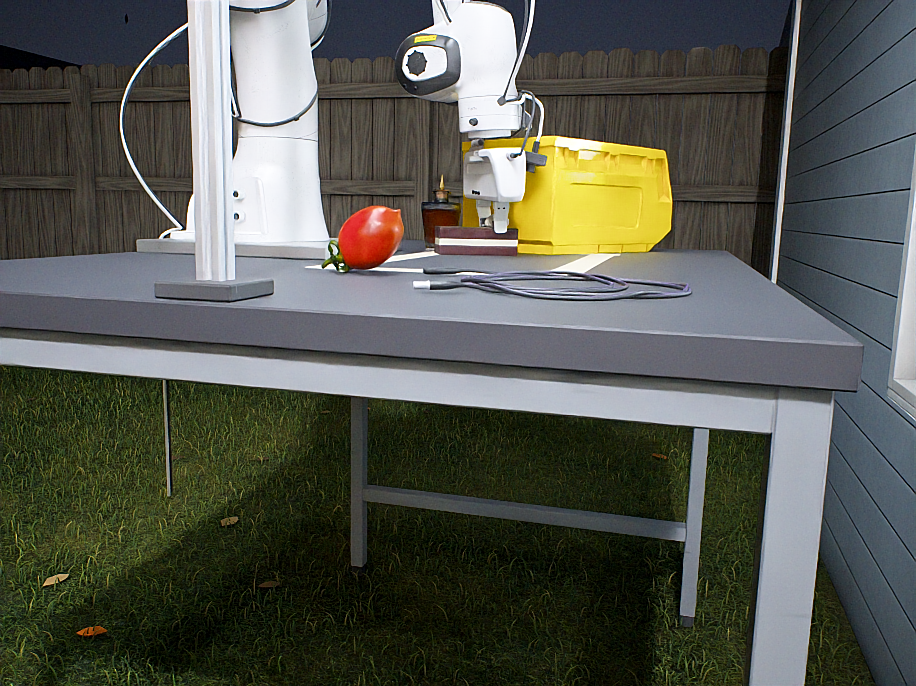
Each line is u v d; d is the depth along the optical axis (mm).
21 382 3734
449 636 1594
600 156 1292
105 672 1443
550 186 1211
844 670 1507
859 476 1680
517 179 1079
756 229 4454
